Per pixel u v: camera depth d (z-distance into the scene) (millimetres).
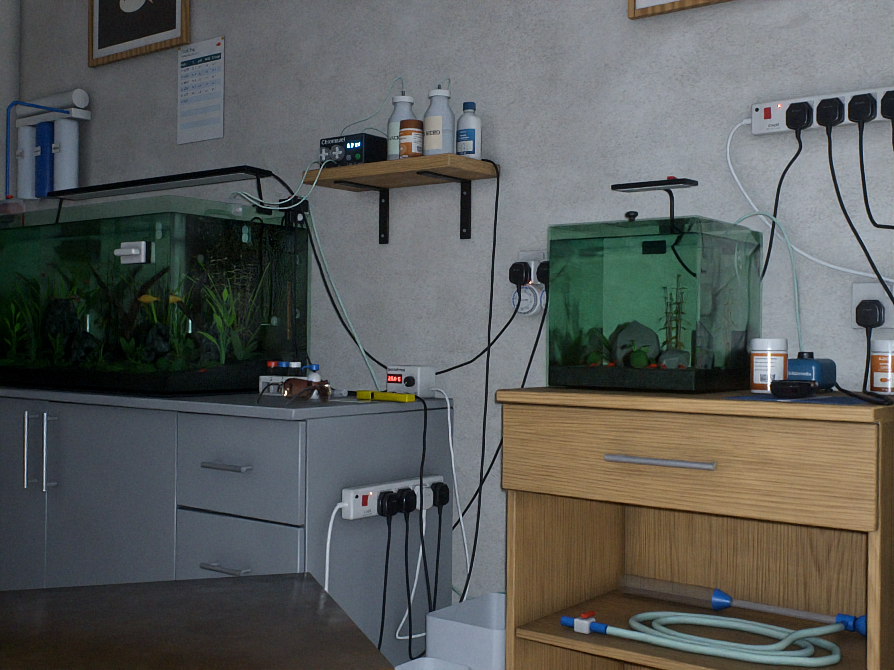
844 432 1528
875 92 1927
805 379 1847
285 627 1612
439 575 2408
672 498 1691
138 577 2362
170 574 2293
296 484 2058
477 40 2518
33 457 2626
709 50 2158
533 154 2417
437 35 2592
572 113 2355
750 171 2102
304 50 2875
